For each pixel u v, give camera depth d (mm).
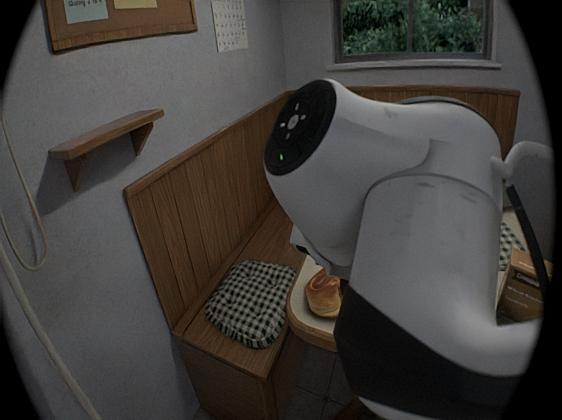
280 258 1260
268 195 1700
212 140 1116
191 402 1159
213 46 1112
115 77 722
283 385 1014
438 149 147
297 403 1171
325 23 1599
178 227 993
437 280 124
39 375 561
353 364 140
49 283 595
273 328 930
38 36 509
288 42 1749
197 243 1101
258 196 1573
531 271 431
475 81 1335
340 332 154
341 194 182
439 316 116
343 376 1239
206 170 1117
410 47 1506
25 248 536
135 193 794
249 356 878
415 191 147
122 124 633
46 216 581
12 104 478
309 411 1135
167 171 906
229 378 920
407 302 127
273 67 1656
